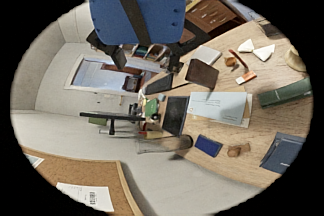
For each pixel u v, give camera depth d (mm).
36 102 946
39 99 993
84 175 137
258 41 134
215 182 162
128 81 4621
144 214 50
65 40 1116
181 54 110
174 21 55
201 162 267
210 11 500
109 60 1782
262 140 134
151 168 271
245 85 201
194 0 400
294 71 72
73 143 344
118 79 4392
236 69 224
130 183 165
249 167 127
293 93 67
